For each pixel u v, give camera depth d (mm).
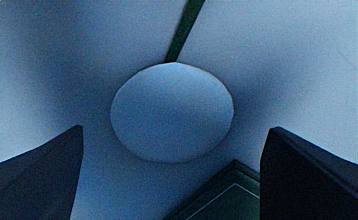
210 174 154
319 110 116
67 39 141
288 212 73
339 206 55
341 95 110
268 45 109
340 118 114
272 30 106
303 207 67
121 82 143
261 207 89
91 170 190
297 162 71
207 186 154
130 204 194
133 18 123
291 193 73
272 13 103
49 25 140
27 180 73
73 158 103
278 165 80
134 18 123
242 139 136
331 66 106
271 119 125
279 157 80
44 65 155
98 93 152
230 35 112
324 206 59
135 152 161
